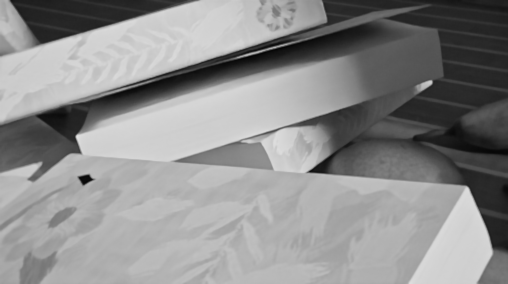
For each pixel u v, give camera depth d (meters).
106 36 0.308
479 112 0.482
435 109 0.567
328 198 0.194
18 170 0.385
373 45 0.350
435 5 0.892
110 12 0.850
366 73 0.344
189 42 0.314
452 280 0.169
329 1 0.910
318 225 0.185
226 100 0.335
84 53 0.306
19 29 0.423
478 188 0.444
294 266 0.173
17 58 0.302
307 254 0.175
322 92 0.343
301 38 0.357
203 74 0.405
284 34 0.323
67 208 0.258
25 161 0.394
